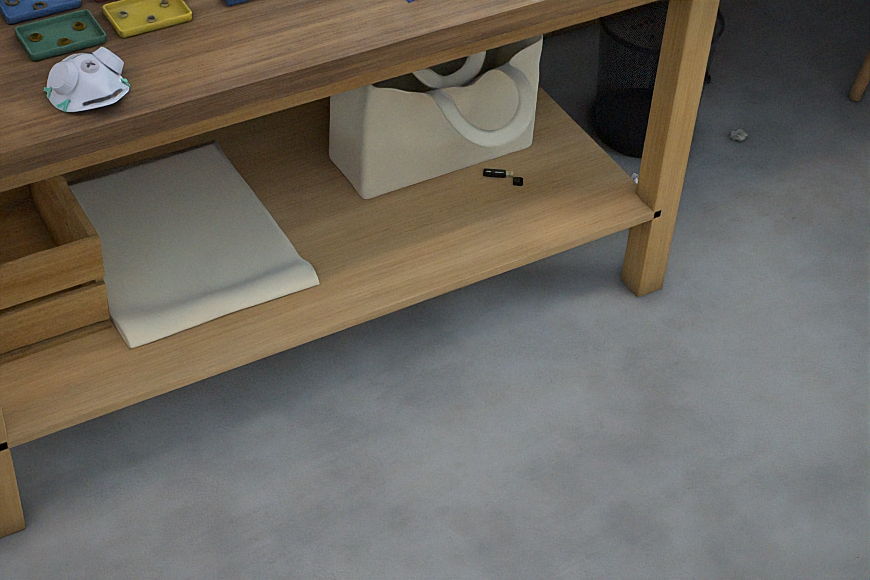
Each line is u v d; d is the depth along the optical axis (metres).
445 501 2.713
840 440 2.858
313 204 2.920
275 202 2.919
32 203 2.862
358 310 2.724
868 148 3.484
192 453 2.764
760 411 2.900
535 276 3.133
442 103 2.762
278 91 2.242
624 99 3.565
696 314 3.077
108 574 2.571
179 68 2.224
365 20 2.332
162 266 2.771
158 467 2.737
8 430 2.492
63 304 2.579
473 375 2.931
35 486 2.694
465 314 3.046
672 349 3.005
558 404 2.888
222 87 2.197
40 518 2.646
